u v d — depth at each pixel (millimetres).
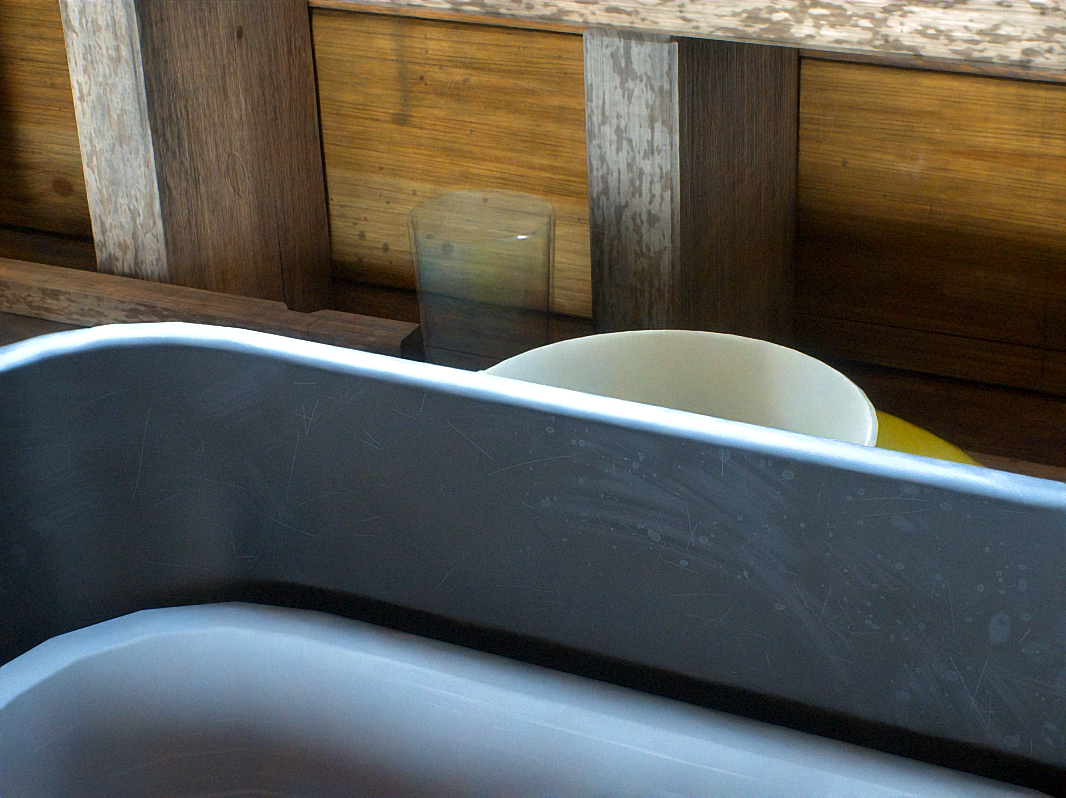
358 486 570
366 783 554
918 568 501
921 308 1037
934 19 815
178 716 561
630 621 542
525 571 553
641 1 866
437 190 1134
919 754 514
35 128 1242
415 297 1172
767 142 987
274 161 1113
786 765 495
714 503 521
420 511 563
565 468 538
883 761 494
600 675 551
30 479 581
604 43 882
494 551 555
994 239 1005
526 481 545
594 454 533
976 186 998
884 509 501
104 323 1027
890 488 499
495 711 529
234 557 595
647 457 526
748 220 981
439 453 555
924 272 1028
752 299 1004
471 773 537
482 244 1136
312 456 574
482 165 1115
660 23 867
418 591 570
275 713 560
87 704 551
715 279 955
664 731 508
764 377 785
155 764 562
